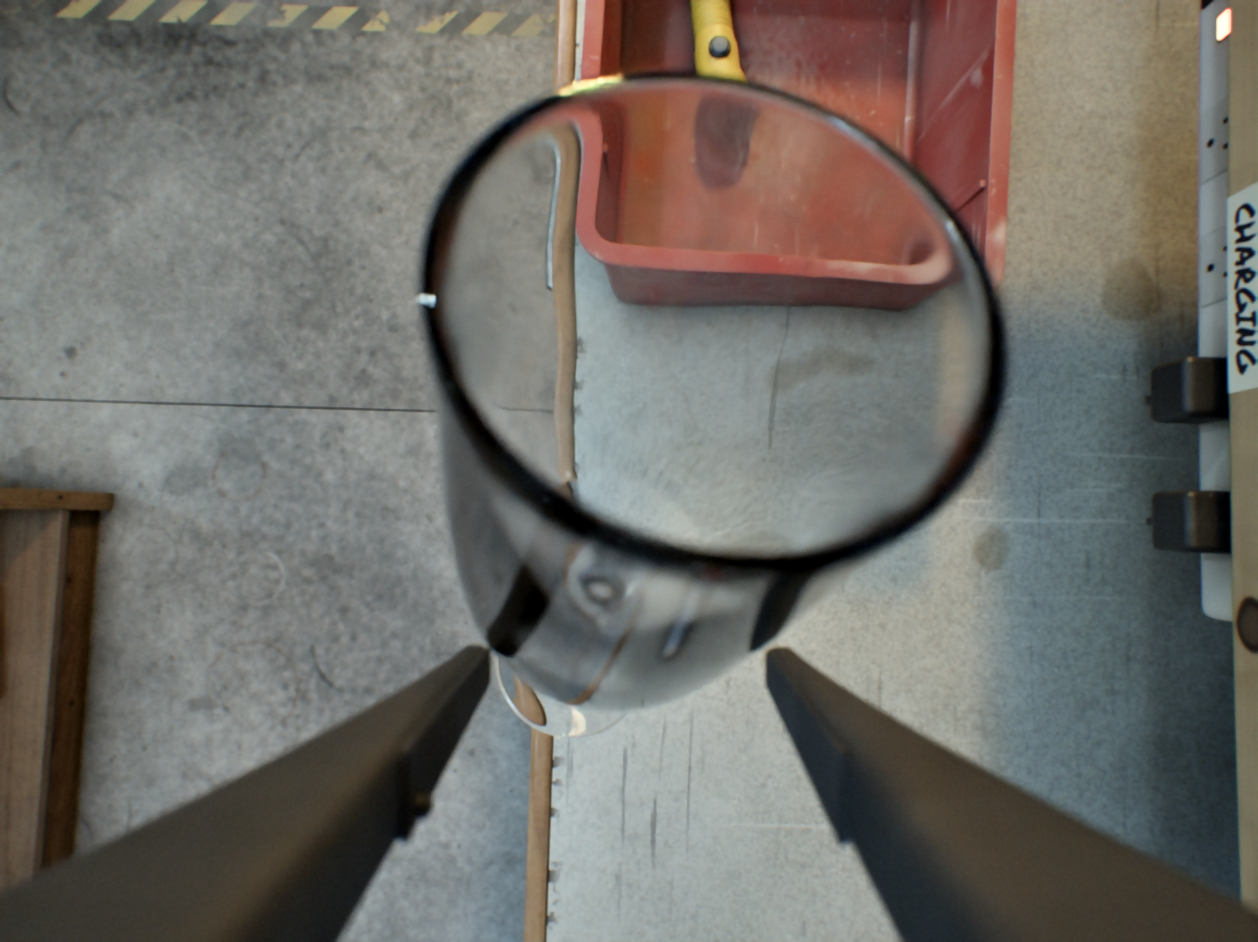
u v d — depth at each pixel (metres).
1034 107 0.536
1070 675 0.514
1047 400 0.524
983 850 0.057
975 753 0.511
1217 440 0.314
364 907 1.399
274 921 0.051
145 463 1.443
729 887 0.506
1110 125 0.535
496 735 1.416
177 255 1.465
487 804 1.409
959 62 0.464
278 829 0.059
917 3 0.534
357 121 1.480
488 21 1.491
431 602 1.429
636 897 0.506
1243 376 0.283
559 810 0.509
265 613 1.428
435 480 1.442
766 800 0.509
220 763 1.413
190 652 1.424
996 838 0.059
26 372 1.453
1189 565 0.518
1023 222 0.531
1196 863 0.507
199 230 1.468
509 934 1.396
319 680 1.421
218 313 1.459
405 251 1.466
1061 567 0.518
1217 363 0.299
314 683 1.421
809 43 0.534
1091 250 0.530
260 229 1.468
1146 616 0.516
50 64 1.486
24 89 1.483
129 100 1.482
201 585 1.431
